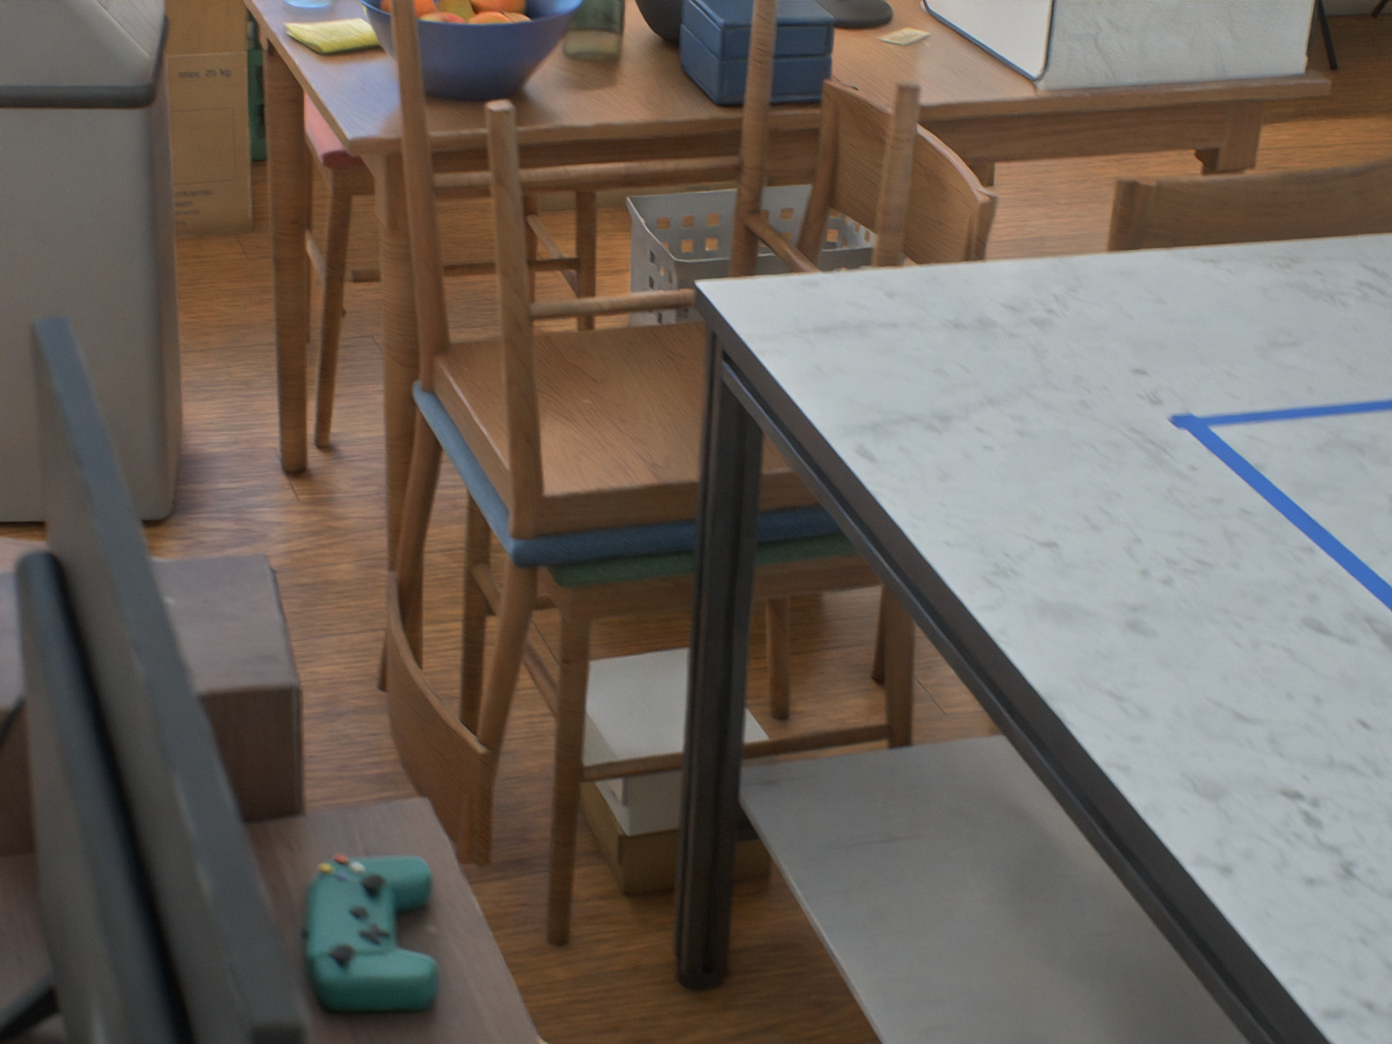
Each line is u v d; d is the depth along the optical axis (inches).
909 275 92.44
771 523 98.50
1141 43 116.47
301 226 137.12
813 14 110.60
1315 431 81.64
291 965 69.34
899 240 95.39
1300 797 61.81
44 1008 65.76
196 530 136.69
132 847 50.12
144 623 48.41
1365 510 76.54
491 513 98.09
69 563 58.71
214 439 147.07
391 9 100.43
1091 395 83.36
